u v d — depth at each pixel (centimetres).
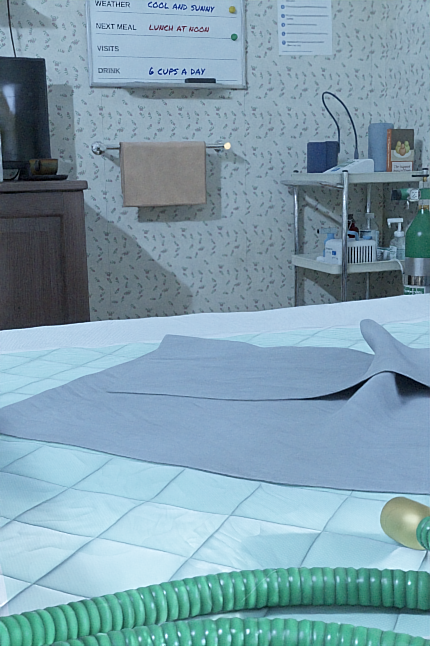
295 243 301.9
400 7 294.0
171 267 289.9
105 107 271.9
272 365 67.8
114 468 45.8
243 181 294.0
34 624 26.5
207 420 53.8
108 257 281.1
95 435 50.7
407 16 290.5
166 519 38.9
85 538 37.1
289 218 303.0
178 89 279.7
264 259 302.3
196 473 44.7
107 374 66.2
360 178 268.5
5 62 244.3
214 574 30.6
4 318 226.6
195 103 282.7
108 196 277.4
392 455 46.5
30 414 55.6
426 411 54.5
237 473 44.4
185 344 73.9
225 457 46.7
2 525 38.6
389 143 277.5
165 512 39.7
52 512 40.1
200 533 37.4
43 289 229.1
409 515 34.1
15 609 31.1
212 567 34.1
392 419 52.7
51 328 80.3
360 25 299.8
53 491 42.7
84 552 35.6
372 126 287.6
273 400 57.9
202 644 25.8
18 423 53.7
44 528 38.2
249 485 43.2
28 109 249.8
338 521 38.2
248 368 67.0
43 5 259.4
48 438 50.4
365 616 30.4
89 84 267.9
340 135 304.6
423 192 252.1
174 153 274.7
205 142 286.4
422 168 275.5
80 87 267.9
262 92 290.7
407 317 88.3
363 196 312.6
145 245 285.1
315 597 30.4
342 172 264.7
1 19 255.7
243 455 46.9
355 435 48.8
